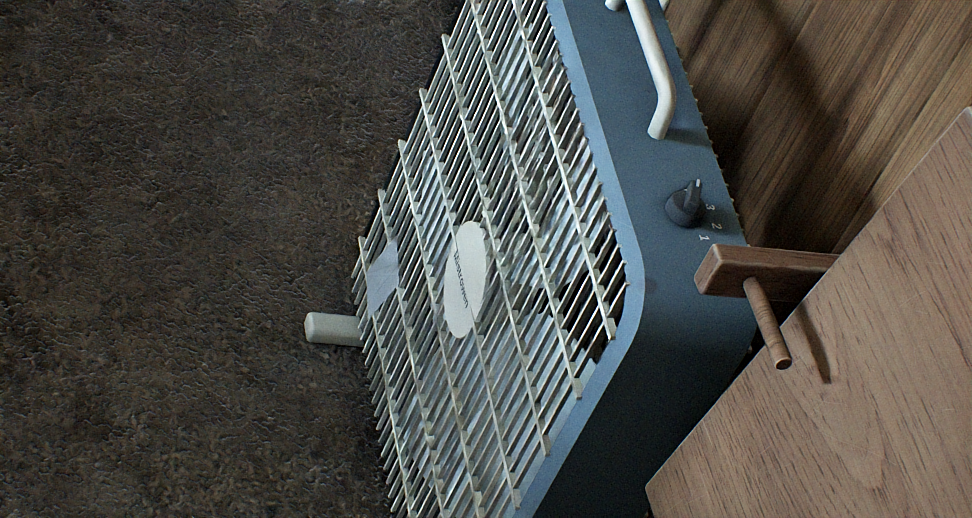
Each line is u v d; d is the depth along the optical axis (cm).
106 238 198.4
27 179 200.4
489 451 166.1
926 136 154.6
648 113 152.9
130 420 183.5
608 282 165.5
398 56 233.9
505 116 166.1
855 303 128.5
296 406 191.2
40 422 180.0
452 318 172.4
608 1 160.7
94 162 205.2
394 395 185.4
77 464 178.1
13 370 183.1
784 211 173.2
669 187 147.4
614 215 144.6
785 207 173.1
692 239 144.1
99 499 176.2
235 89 220.3
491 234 165.7
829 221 166.4
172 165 208.7
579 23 158.2
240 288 199.6
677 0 194.9
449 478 169.5
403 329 199.9
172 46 221.9
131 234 199.9
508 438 164.4
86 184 202.6
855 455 125.8
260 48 226.6
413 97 229.5
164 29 223.4
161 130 211.8
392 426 184.1
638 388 145.0
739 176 181.0
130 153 207.9
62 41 216.5
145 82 216.3
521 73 163.4
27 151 203.2
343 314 201.8
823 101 168.8
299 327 198.5
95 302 192.0
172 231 202.0
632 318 140.6
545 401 161.8
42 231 196.2
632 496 154.6
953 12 152.6
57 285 192.0
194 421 185.9
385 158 220.5
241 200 208.4
